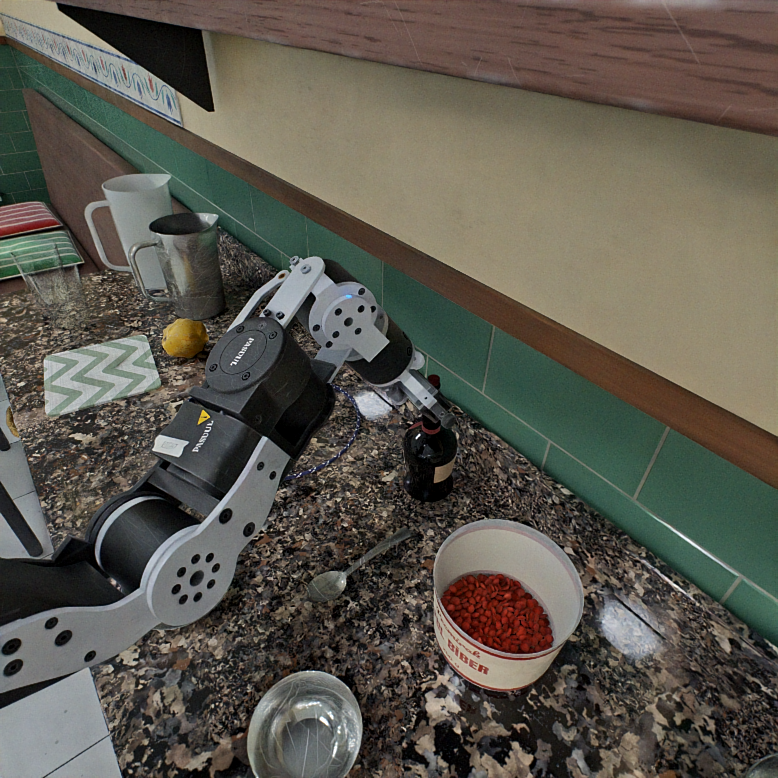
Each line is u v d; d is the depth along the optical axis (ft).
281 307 1.224
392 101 1.837
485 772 1.329
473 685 1.493
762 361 1.181
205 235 2.797
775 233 1.073
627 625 1.642
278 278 1.361
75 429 2.301
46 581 0.932
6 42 8.592
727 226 1.138
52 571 0.993
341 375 2.653
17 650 0.807
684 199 1.188
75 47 5.099
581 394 1.634
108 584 0.997
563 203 1.441
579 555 1.785
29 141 9.438
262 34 0.839
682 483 1.459
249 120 2.760
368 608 1.670
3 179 9.484
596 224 1.384
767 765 1.068
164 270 2.879
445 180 1.770
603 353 1.481
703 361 1.288
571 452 1.758
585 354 1.531
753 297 1.148
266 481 1.131
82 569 1.033
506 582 1.727
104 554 1.064
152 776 1.309
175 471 1.095
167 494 1.233
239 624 1.621
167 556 0.972
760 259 1.111
